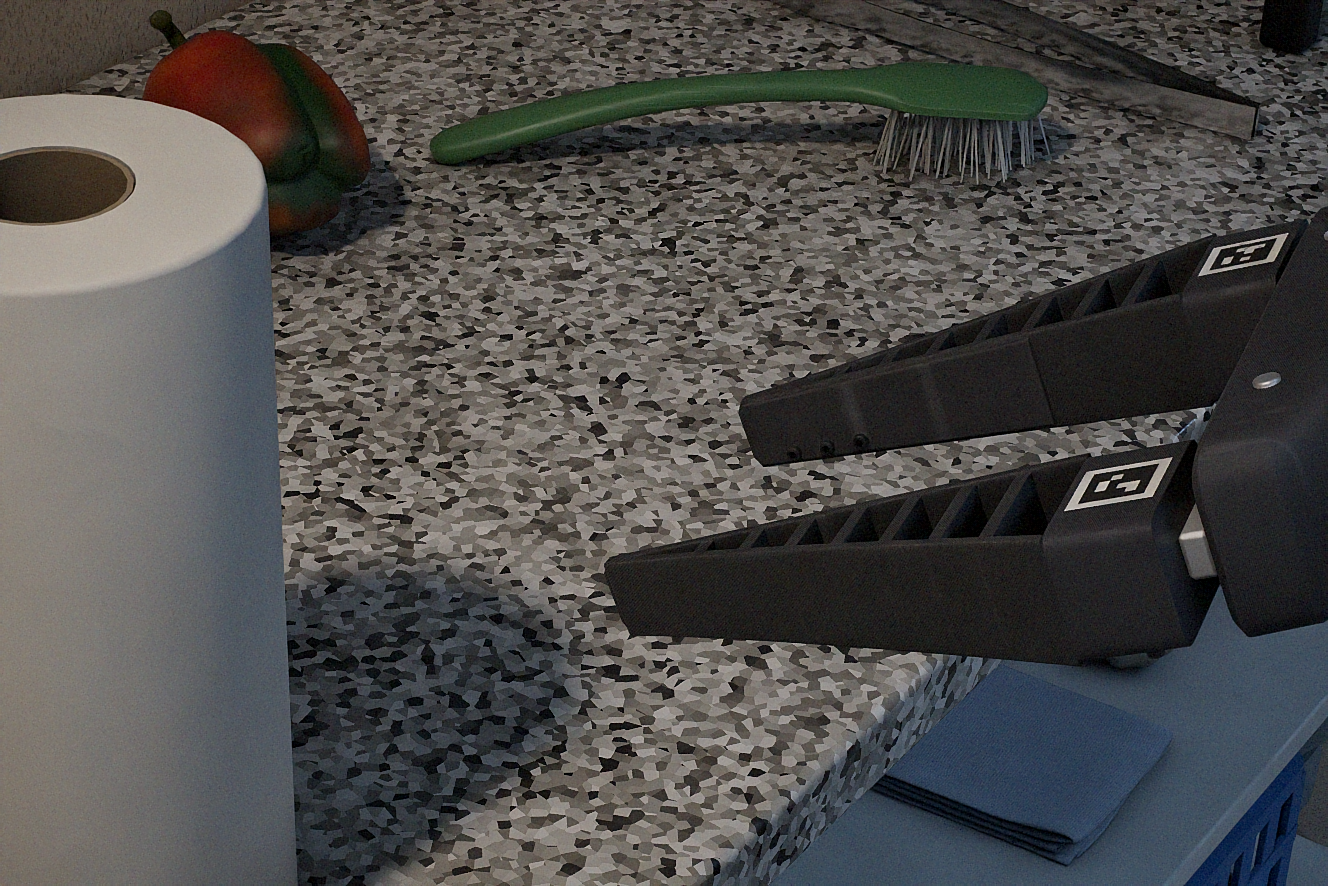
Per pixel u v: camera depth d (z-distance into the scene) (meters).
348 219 1.176
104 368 0.675
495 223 1.177
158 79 1.136
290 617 0.943
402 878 0.837
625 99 1.205
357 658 0.926
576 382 1.074
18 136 0.725
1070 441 1.050
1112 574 0.559
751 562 0.618
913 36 1.325
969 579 0.579
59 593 0.703
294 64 1.145
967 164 1.236
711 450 1.037
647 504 1.006
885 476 1.026
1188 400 0.676
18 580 0.701
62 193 0.725
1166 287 0.700
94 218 0.690
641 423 1.051
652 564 0.637
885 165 1.224
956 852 1.434
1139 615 0.561
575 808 0.866
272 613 0.756
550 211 1.187
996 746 1.494
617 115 1.206
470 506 1.002
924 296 1.137
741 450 1.038
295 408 1.052
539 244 1.163
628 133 1.250
